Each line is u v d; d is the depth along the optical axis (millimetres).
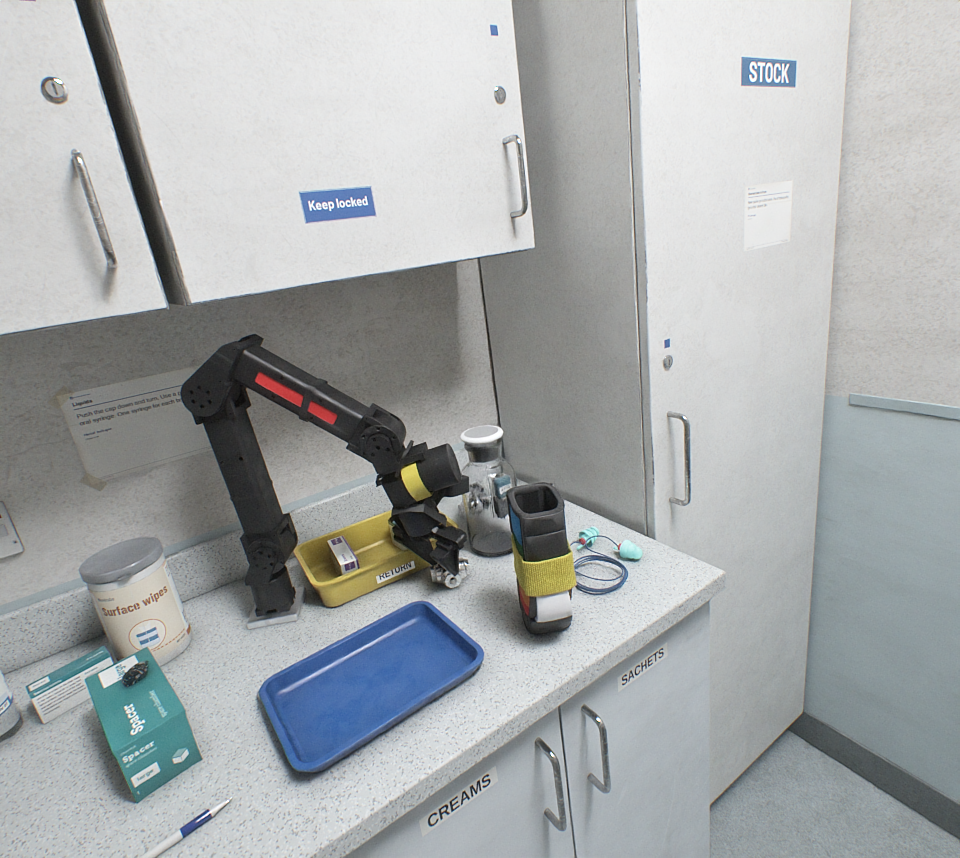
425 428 1217
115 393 887
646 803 912
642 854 938
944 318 1025
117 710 644
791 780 1447
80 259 617
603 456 1040
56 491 871
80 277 620
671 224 852
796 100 964
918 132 981
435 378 1206
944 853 1244
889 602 1253
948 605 1154
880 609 1274
